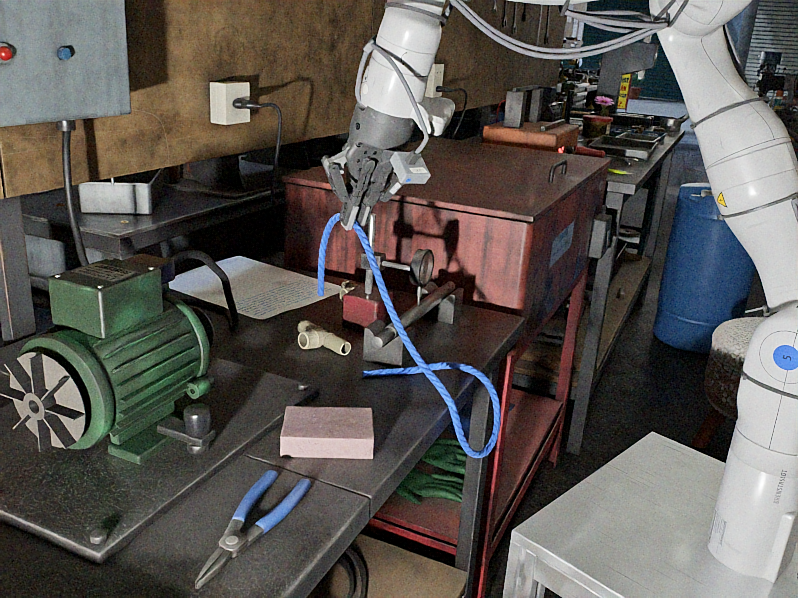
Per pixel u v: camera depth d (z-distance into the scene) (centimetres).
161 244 148.1
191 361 80.0
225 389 89.6
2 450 74.4
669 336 307.4
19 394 71.0
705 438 229.8
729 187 81.2
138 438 76.0
